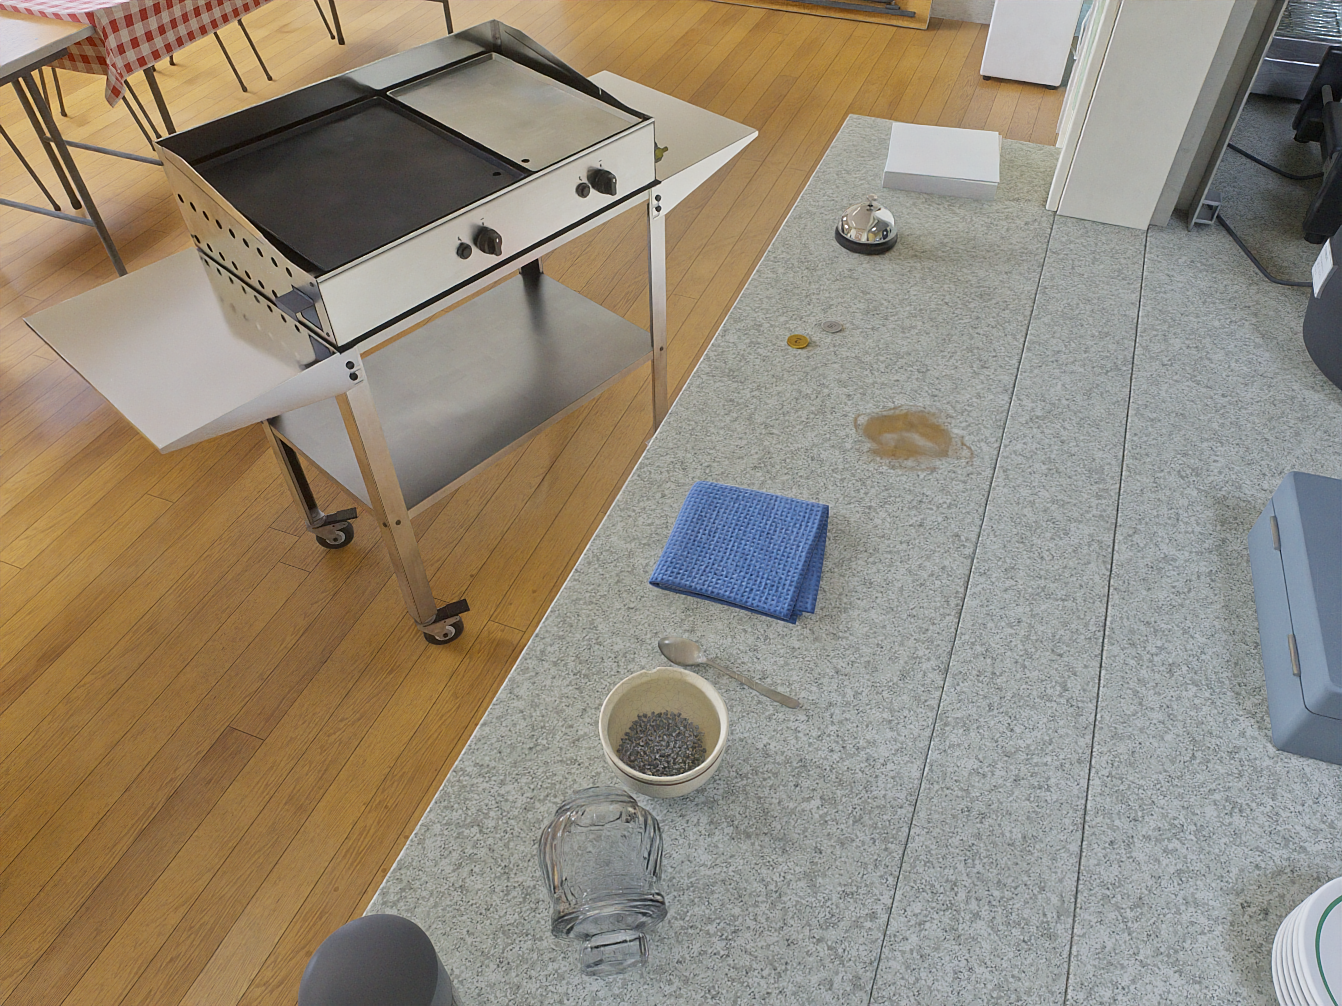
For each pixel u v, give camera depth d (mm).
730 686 832
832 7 4283
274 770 1766
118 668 1923
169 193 3243
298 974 1522
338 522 2079
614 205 1695
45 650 1954
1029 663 847
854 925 692
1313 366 1133
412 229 1411
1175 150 1258
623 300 2797
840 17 4290
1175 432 1054
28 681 1902
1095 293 1239
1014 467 1017
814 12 4320
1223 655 851
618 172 1663
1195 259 1293
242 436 2398
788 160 3383
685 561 917
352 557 2122
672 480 1007
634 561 930
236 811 1711
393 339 2672
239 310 1472
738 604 890
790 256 1303
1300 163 1477
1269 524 895
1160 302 1224
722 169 3340
